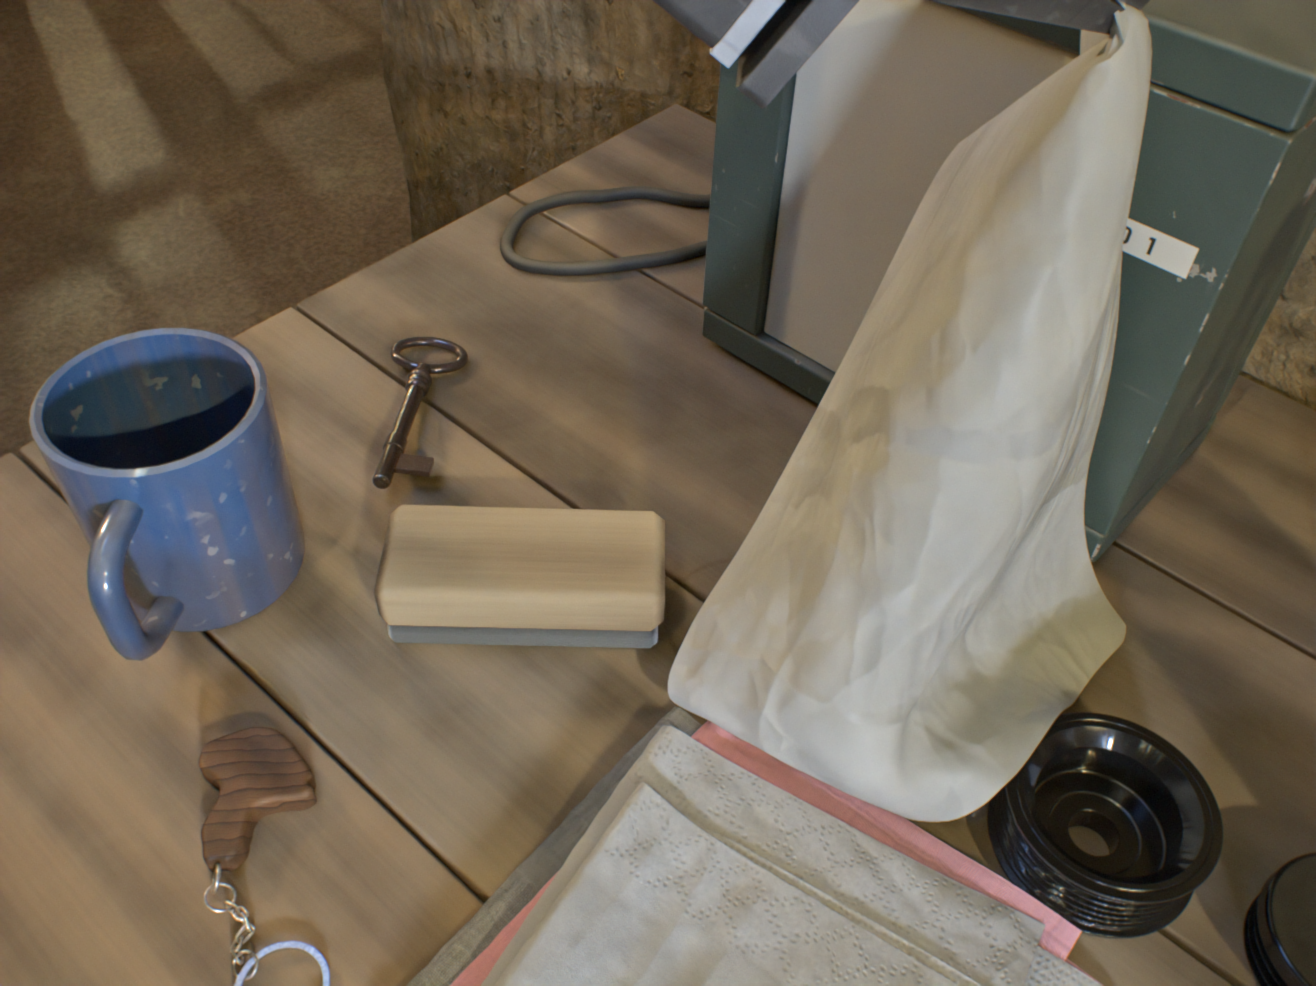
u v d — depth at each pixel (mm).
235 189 2255
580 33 812
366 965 389
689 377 591
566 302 628
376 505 525
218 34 2663
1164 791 413
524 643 472
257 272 2085
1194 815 401
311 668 466
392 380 582
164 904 400
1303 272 565
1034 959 391
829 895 399
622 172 716
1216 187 386
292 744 432
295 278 2077
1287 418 585
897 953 384
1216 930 407
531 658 473
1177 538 529
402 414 548
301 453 546
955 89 437
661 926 387
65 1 2737
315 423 559
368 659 470
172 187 2251
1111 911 387
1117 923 392
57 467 412
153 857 411
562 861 409
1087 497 489
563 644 472
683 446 558
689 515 528
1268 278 461
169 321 1986
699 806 419
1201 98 376
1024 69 415
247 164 2315
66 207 2194
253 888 405
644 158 727
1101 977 395
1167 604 503
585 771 439
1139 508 523
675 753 430
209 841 405
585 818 420
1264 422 583
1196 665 482
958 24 422
